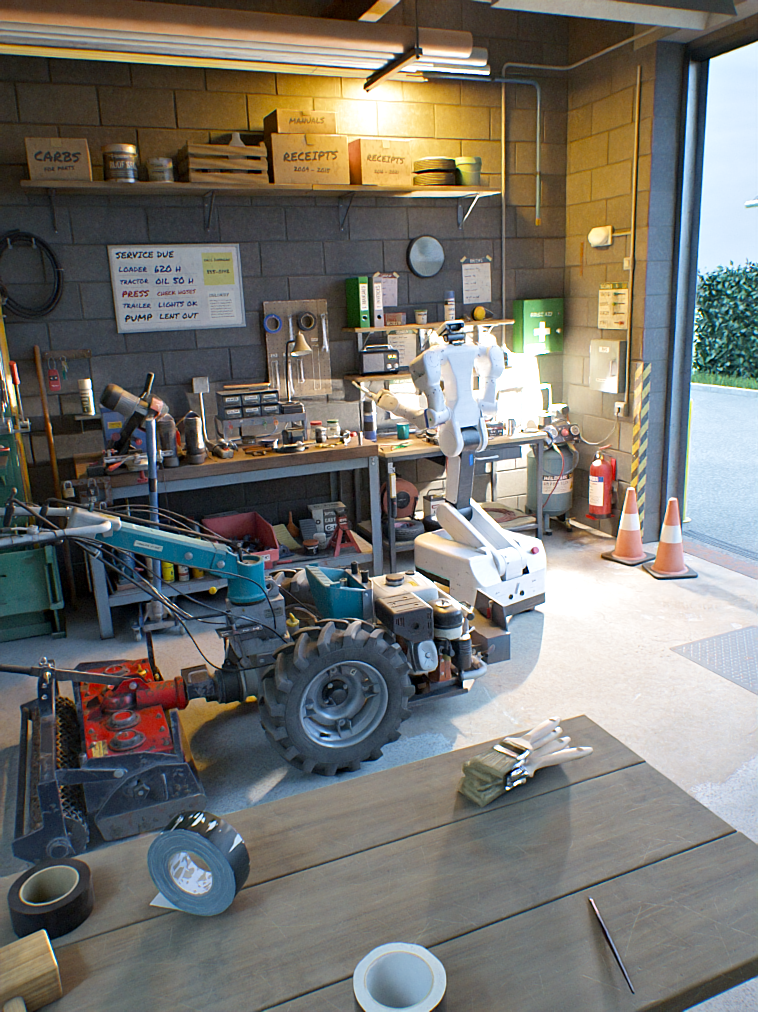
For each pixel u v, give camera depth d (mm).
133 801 2528
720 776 2759
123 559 4186
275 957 1086
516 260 5374
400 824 1347
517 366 5561
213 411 4808
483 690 3419
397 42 3617
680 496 5271
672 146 4655
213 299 4652
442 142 4987
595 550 5166
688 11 3790
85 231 4319
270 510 5092
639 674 3503
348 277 4952
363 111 4754
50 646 4046
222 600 4571
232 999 1023
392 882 1215
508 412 5617
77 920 1151
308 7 4504
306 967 1067
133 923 1158
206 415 4802
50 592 3963
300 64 3836
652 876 1205
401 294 5108
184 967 1075
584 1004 995
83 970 1077
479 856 1263
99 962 1089
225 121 4469
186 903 1166
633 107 4707
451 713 3244
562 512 5524
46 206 4225
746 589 4412
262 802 2720
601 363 5184
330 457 4356
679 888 1179
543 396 5700
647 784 1427
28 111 4093
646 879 1200
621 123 4811
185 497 4859
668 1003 1002
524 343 5379
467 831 1323
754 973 1060
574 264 5420
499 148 5144
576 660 3658
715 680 3422
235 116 4484
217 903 1147
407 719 3212
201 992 1035
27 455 4458
